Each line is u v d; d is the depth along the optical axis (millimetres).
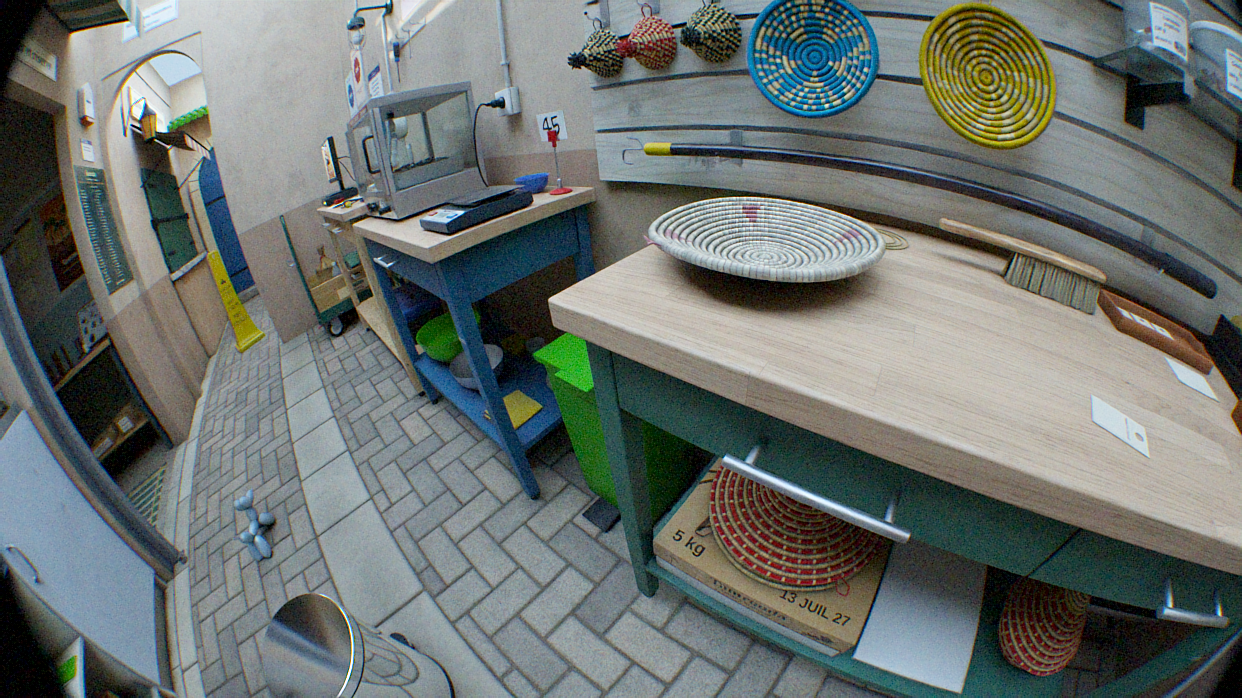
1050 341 241
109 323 698
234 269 3309
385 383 1700
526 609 805
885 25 379
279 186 1882
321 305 2023
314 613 409
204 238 2785
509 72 938
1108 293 267
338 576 810
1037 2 192
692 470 1185
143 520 477
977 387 214
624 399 433
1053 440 154
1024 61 244
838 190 571
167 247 1599
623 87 731
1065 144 272
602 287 404
